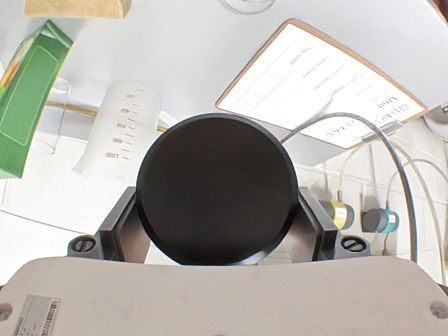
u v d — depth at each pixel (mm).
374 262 50
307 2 240
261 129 113
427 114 883
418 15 214
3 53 280
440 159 1154
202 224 101
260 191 105
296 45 301
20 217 384
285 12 258
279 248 598
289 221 103
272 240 100
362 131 486
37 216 405
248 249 99
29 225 389
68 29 270
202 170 106
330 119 458
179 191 104
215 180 105
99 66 352
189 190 104
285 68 345
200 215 102
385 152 887
